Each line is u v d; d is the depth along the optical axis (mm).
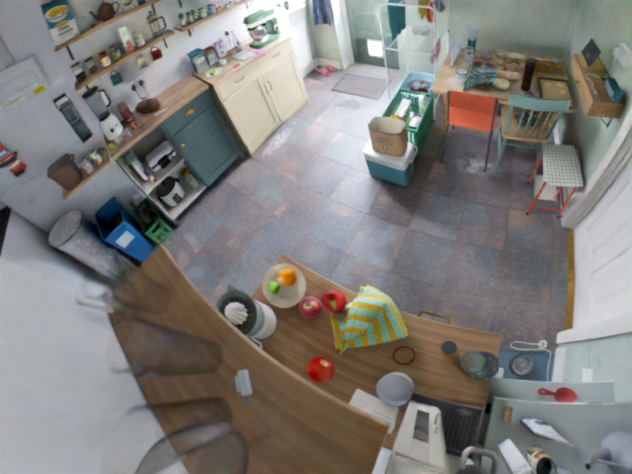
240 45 2098
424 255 1335
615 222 909
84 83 696
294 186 1783
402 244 1410
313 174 1916
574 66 1500
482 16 2539
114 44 978
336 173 1947
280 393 110
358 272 1205
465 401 240
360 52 3568
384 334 427
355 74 3390
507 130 1749
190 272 868
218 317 186
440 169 2007
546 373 528
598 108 1115
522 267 1193
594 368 355
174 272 222
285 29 2874
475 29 2624
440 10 2355
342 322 448
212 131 1631
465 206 1673
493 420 187
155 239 910
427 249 1375
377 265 1261
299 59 3113
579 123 1676
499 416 195
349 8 3283
